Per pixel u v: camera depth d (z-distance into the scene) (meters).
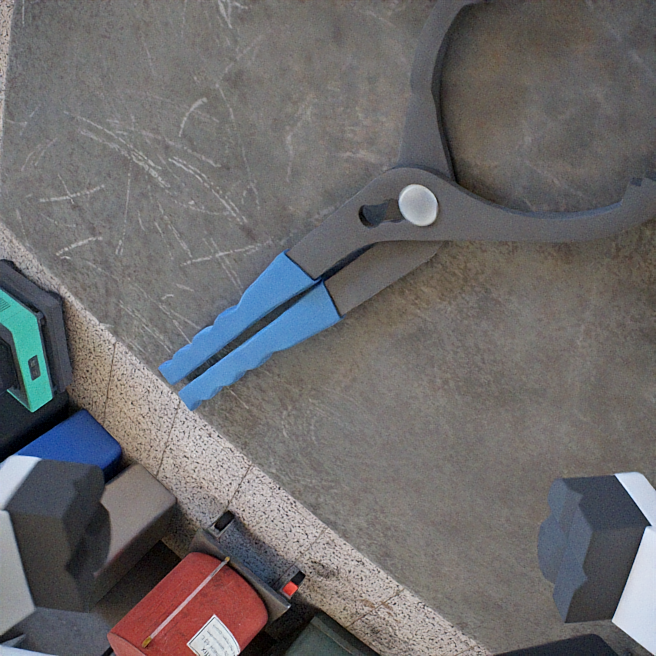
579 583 0.082
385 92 0.196
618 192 0.170
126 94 0.261
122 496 2.240
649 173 0.157
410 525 0.292
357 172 0.217
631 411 0.200
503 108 0.178
